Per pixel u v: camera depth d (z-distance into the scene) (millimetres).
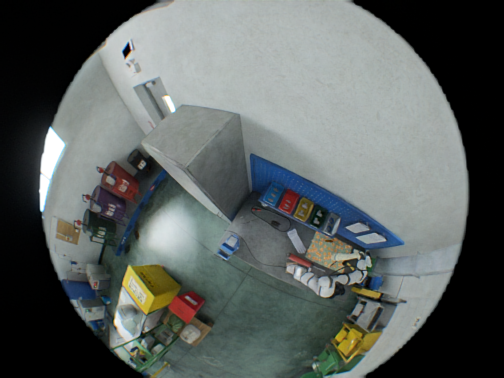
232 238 1200
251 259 1209
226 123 626
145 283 1037
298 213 1032
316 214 1023
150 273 1321
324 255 1186
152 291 1006
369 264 592
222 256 1110
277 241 1277
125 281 941
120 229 1877
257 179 1234
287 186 1049
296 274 860
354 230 943
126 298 825
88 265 955
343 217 938
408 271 406
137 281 985
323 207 1001
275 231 1320
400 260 576
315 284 582
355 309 1224
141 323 682
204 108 713
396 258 644
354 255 851
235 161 923
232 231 1327
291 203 1068
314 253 1204
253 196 1479
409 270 401
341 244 1217
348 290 973
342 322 1246
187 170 534
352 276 502
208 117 661
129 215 2021
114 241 1738
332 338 1078
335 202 847
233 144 780
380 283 923
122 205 1974
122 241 1806
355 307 1262
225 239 1294
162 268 1715
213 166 706
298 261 1139
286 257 1207
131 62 342
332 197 810
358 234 1004
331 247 1215
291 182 968
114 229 1802
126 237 1919
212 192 834
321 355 805
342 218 960
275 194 1081
